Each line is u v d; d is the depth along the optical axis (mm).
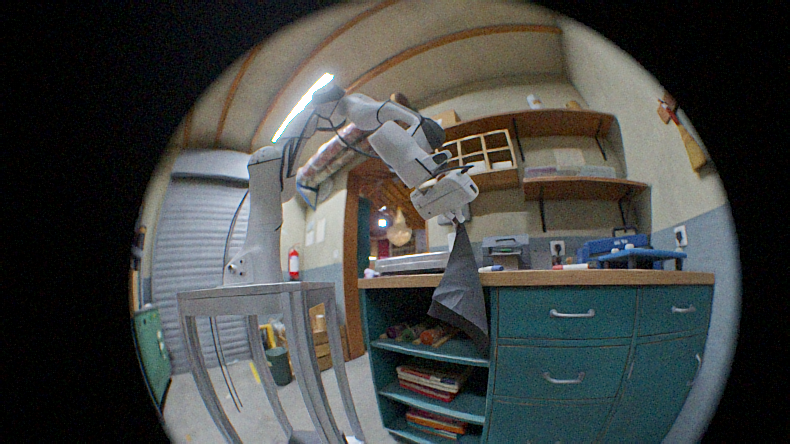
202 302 159
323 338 1538
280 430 616
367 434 785
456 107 1077
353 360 1823
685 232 216
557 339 418
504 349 485
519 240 743
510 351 477
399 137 301
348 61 546
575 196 775
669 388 186
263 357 482
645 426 213
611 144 583
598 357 355
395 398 702
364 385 1334
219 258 1098
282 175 315
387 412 795
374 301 774
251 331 452
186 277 671
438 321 932
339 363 586
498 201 1041
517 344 467
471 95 997
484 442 519
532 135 844
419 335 762
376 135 294
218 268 1097
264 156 236
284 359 1162
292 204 1988
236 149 902
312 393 258
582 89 477
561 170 823
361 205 2041
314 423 254
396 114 364
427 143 374
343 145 1319
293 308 254
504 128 831
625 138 404
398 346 685
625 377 302
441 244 1244
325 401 286
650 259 381
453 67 779
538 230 948
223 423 148
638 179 468
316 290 359
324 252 1950
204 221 823
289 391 1047
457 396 705
